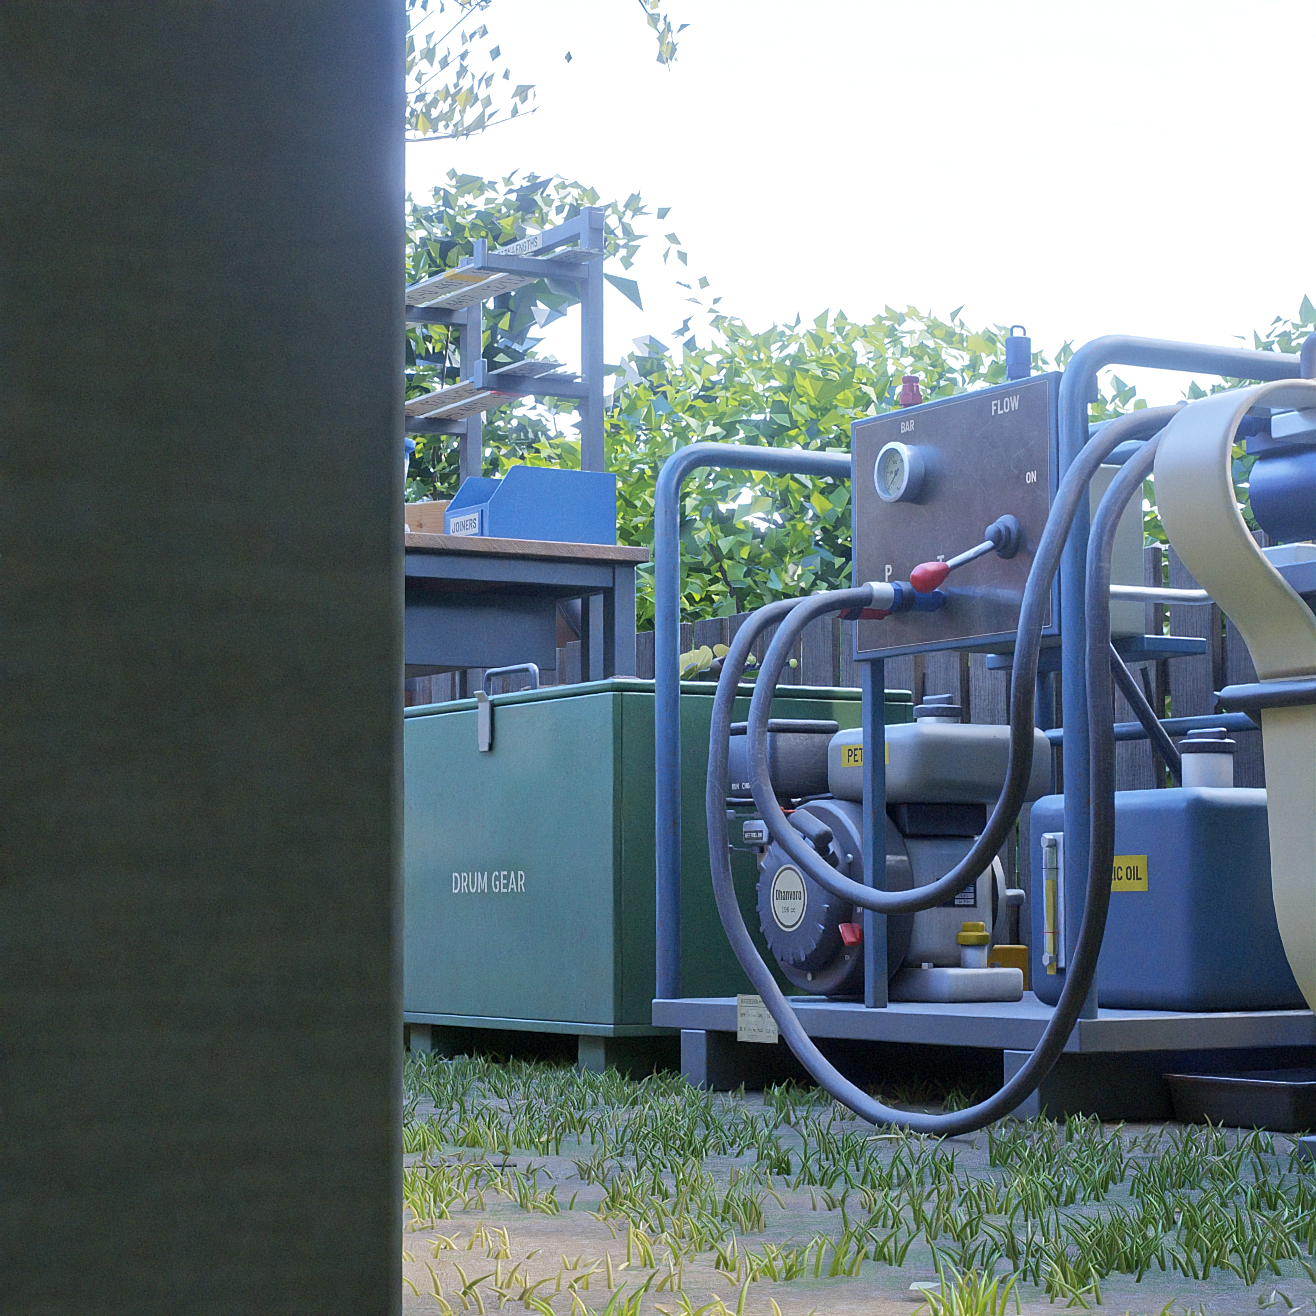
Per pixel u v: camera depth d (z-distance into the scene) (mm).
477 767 4195
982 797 3587
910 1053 3809
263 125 294
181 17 291
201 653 287
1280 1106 2969
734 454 3859
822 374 9027
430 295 5318
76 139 285
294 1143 288
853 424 3438
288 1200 288
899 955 3588
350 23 300
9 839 276
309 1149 289
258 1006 287
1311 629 2513
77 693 281
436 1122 2996
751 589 8826
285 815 290
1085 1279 1783
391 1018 295
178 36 291
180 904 284
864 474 3414
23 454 280
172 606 286
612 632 4842
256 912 288
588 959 3900
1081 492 2718
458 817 4241
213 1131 284
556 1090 3565
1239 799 3249
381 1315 292
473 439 5444
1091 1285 1681
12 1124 275
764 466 3887
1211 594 2567
